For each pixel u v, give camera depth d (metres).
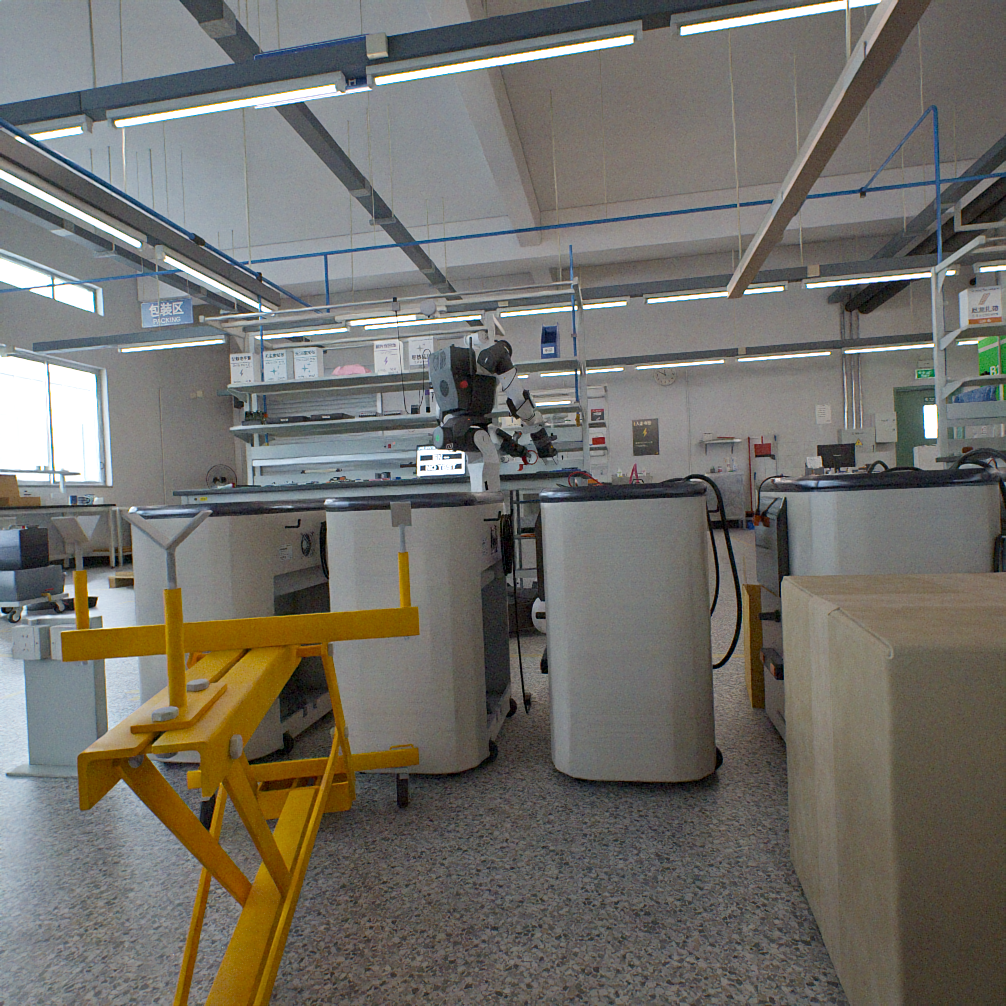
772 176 7.799
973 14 5.206
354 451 4.311
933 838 0.641
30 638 1.689
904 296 9.801
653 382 10.476
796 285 10.067
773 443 10.172
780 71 5.819
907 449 10.014
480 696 1.572
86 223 8.251
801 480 1.378
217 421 11.332
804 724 0.994
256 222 8.439
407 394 11.207
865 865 0.734
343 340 4.688
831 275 5.489
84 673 1.705
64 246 8.290
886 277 5.448
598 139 6.810
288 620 0.953
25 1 4.654
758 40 5.400
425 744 1.513
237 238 8.915
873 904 0.712
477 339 3.148
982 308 3.441
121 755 0.565
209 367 11.170
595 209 8.348
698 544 1.433
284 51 3.059
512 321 10.860
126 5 4.732
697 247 8.406
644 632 1.419
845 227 7.958
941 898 0.641
